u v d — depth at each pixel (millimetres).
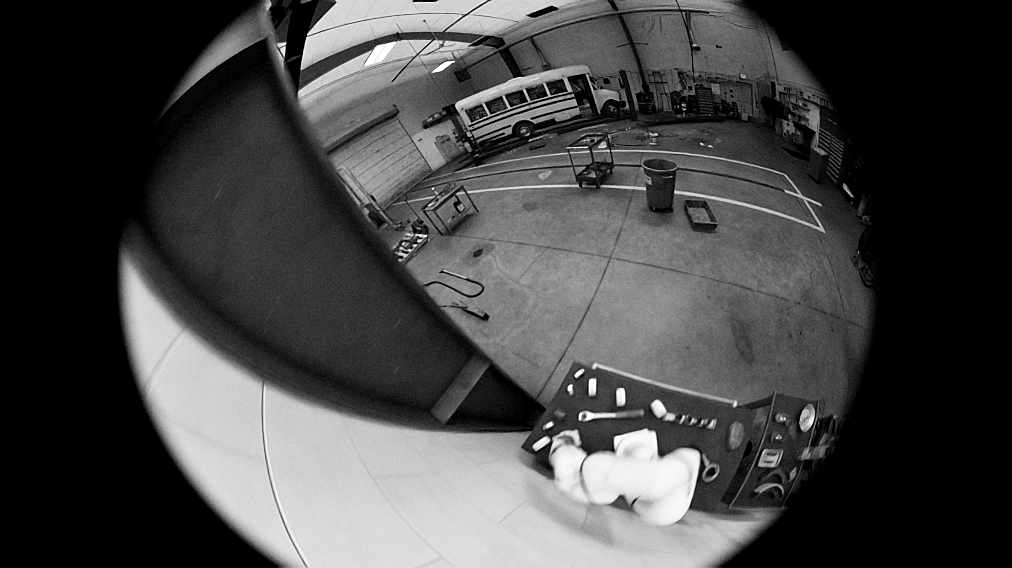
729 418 349
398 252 4563
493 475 461
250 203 204
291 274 305
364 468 225
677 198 2451
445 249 3965
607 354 1634
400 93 7944
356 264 417
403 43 4549
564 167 4564
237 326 209
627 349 1579
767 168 1742
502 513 265
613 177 3481
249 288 232
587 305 2049
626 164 3667
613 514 317
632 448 379
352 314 429
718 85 3079
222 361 136
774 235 1231
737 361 958
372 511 130
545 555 123
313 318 355
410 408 588
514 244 3210
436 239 4438
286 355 304
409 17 2792
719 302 1359
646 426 523
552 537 190
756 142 2327
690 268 1738
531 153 6359
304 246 318
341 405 337
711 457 290
